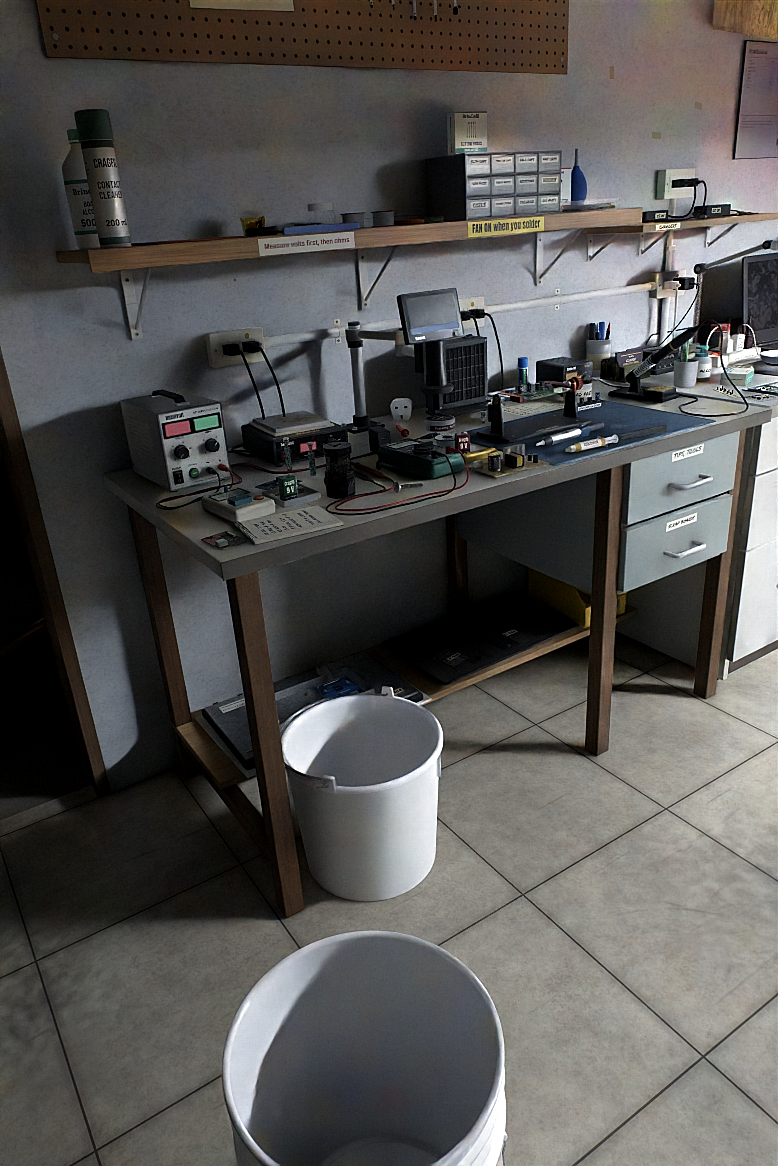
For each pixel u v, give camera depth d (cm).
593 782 182.3
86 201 139.7
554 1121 115.4
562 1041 126.3
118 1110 120.9
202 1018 134.1
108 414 163.2
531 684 221.4
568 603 220.4
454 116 174.8
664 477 170.2
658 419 176.1
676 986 133.8
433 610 227.5
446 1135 110.1
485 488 141.2
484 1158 82.5
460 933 146.5
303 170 169.3
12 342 149.9
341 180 174.5
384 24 167.1
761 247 214.9
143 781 193.2
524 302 209.0
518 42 185.0
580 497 172.9
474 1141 80.6
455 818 174.4
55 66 140.4
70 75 141.9
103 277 154.9
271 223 169.1
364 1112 112.8
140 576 177.4
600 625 177.3
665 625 226.2
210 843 172.2
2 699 232.3
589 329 222.5
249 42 154.2
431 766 148.9
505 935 145.4
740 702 207.1
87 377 158.8
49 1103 122.5
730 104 229.4
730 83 226.9
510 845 165.9
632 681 219.4
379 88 172.7
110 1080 125.3
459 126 176.0
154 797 187.5
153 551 170.5
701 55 218.1
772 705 205.0
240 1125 80.9
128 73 146.6
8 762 203.9
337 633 211.7
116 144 149.1
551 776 185.1
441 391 158.8
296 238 149.4
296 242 149.7
